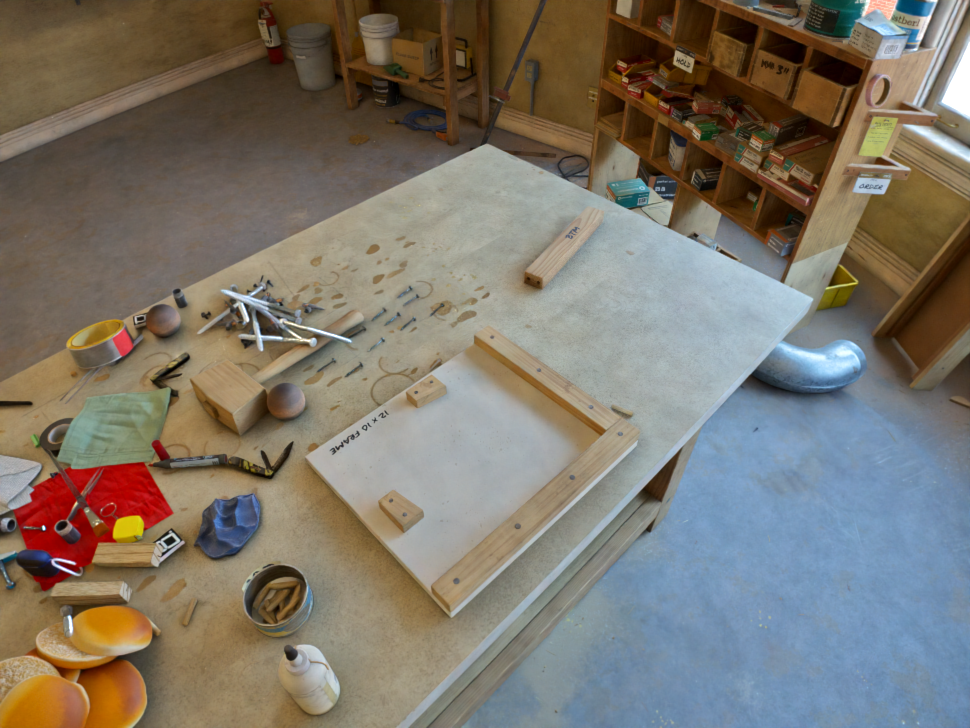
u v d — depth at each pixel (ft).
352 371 3.803
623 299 4.292
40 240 9.797
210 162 11.518
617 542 5.431
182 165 11.458
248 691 2.533
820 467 6.662
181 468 3.320
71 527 2.952
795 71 6.021
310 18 14.029
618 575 5.831
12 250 9.615
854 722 4.884
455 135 11.762
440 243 4.764
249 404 3.415
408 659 2.631
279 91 13.822
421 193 5.280
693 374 3.794
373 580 2.883
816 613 5.537
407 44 11.571
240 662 2.616
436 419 3.482
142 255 9.457
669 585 5.755
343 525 3.084
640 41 8.762
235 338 4.036
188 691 2.528
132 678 2.448
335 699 2.473
